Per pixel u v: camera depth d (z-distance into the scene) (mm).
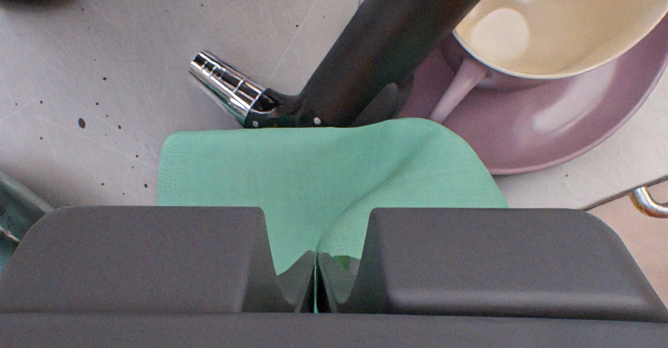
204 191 261
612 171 257
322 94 212
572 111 253
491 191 199
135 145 278
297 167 233
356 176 234
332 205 249
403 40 181
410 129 205
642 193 337
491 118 257
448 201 178
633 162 257
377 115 209
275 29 275
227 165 246
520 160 249
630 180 256
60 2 285
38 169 282
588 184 258
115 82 281
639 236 1112
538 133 254
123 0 282
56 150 281
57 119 282
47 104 283
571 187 258
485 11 253
